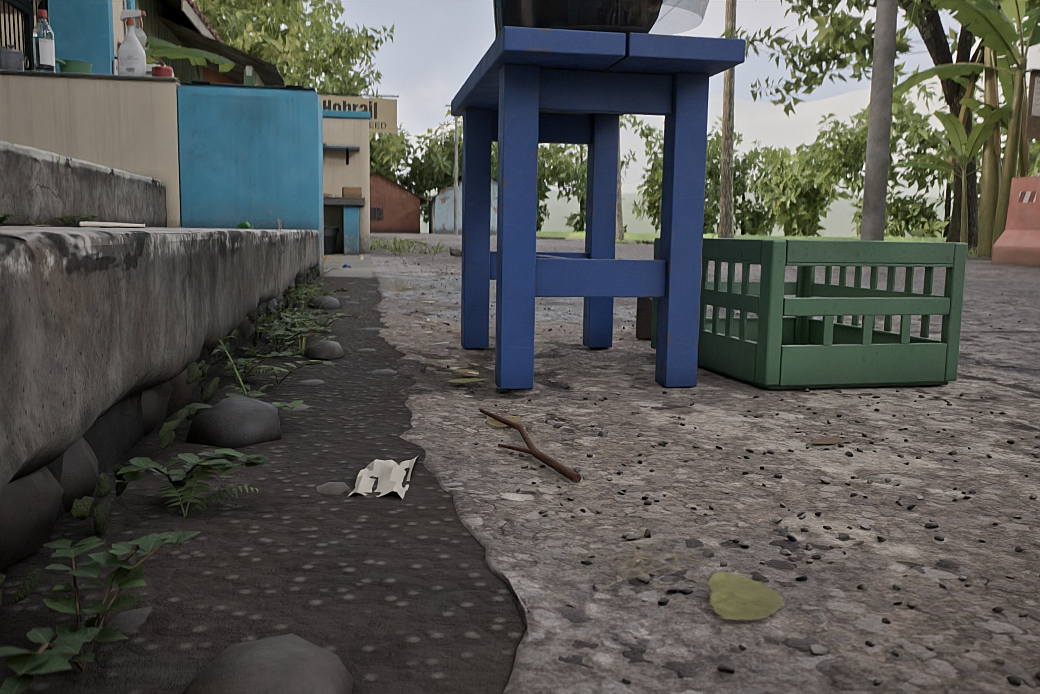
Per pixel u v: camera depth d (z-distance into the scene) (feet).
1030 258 24.395
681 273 3.901
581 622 1.542
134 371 2.237
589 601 1.635
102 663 1.341
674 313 3.918
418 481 2.364
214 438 2.683
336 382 3.860
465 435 2.936
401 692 1.281
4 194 6.553
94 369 1.904
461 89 4.796
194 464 2.140
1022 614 1.607
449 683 1.311
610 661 1.404
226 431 2.670
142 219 10.745
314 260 11.141
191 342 2.970
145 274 2.369
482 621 1.524
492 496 2.254
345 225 23.513
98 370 1.935
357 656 1.389
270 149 12.198
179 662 1.350
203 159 12.064
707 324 5.206
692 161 3.846
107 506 1.917
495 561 1.786
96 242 1.914
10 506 1.632
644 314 5.745
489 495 2.259
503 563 1.780
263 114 12.126
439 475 2.408
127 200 10.023
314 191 12.369
